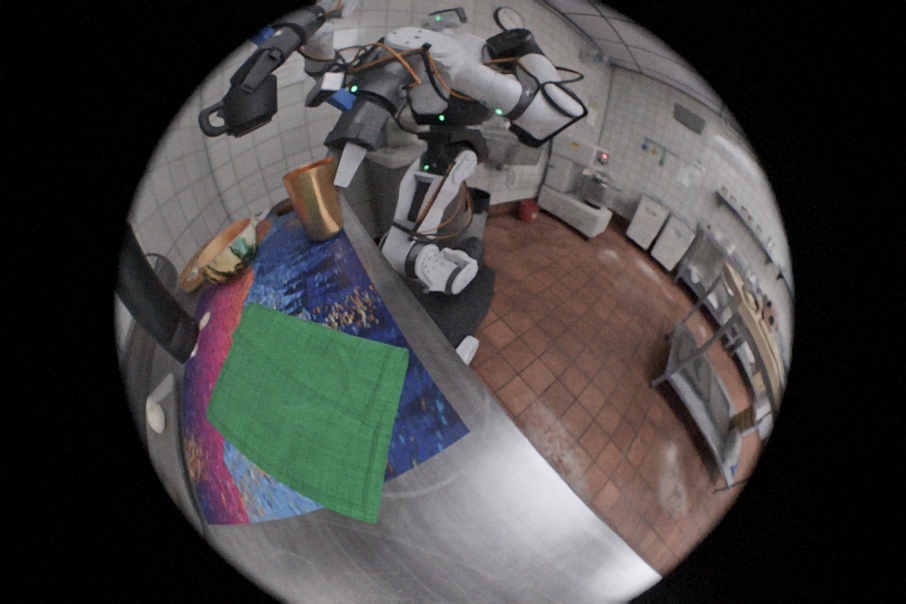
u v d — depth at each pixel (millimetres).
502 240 1751
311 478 95
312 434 117
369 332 180
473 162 571
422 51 123
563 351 1100
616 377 986
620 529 400
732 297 360
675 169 1220
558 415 873
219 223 525
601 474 649
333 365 152
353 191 1094
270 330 164
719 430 416
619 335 1178
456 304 1057
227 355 141
